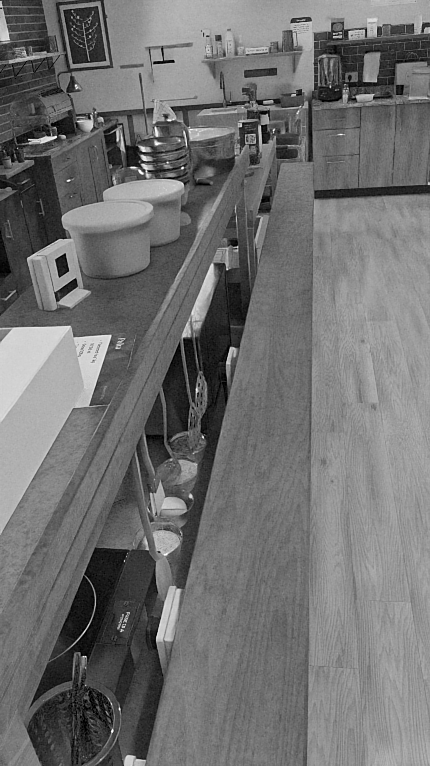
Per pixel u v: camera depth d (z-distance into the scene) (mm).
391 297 4162
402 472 2607
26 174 4949
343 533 2333
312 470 2669
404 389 3163
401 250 4932
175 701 633
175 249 935
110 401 567
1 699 321
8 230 4297
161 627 781
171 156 1085
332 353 3557
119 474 584
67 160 5333
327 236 5392
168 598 819
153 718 850
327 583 2136
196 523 1174
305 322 1378
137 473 751
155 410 1374
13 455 447
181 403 1355
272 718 609
